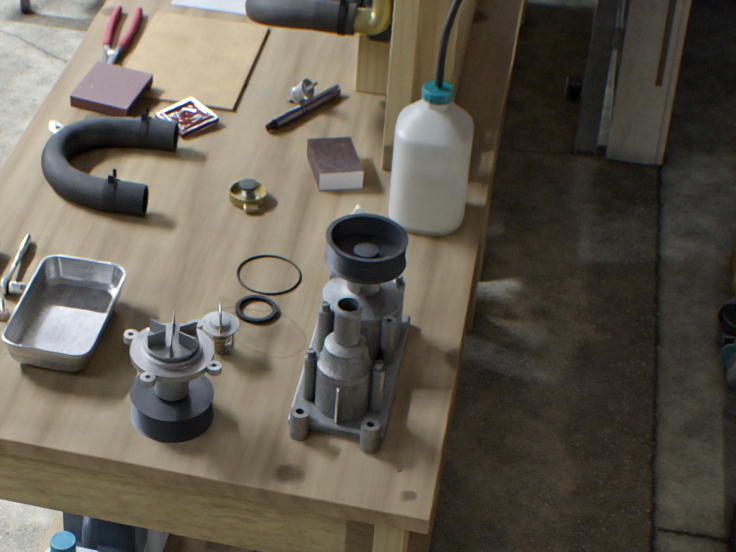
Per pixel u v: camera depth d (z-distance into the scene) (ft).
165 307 7.158
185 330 6.403
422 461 6.378
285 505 6.256
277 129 8.393
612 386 11.513
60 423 6.529
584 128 13.970
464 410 11.282
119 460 6.360
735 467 10.851
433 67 8.075
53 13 16.010
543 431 11.116
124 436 6.472
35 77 14.975
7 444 6.461
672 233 13.068
